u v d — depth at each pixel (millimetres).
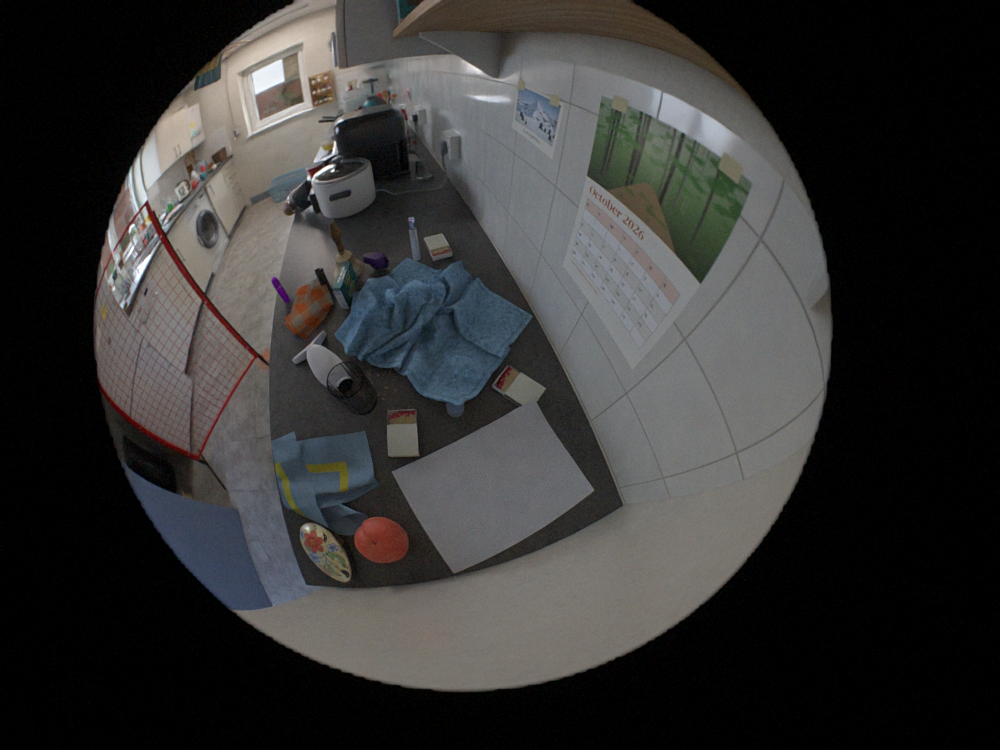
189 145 1305
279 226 2426
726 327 176
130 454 430
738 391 163
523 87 344
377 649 86
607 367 399
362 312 578
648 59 121
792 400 87
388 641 106
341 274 589
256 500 1025
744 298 148
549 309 550
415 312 545
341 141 790
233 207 2389
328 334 585
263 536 899
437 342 558
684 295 225
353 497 394
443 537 363
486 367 530
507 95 402
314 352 504
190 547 345
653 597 75
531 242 543
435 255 706
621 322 344
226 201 2199
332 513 369
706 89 85
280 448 414
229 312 1779
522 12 124
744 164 97
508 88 387
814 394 52
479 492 410
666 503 253
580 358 476
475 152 662
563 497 397
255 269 2056
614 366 381
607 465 424
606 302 367
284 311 623
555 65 248
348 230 799
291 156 2623
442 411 494
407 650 90
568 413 487
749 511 77
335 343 572
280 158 2566
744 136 80
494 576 277
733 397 170
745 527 63
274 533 930
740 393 160
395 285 623
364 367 542
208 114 1379
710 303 192
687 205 184
